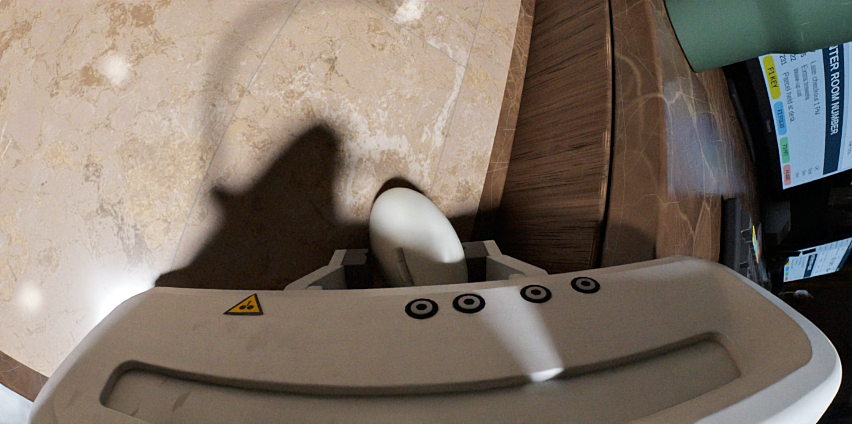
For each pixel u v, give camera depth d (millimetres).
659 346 56
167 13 117
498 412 52
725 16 134
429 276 113
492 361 61
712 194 173
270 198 137
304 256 142
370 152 162
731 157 242
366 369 62
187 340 69
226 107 130
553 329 68
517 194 199
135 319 75
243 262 129
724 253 174
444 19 194
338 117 155
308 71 150
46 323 82
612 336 62
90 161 100
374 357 65
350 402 57
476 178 193
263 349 68
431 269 112
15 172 80
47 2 84
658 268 83
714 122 204
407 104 175
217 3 129
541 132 199
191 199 121
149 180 113
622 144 145
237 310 82
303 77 148
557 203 169
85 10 96
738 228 170
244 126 134
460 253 113
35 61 84
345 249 140
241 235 130
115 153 106
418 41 182
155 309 81
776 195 699
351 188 156
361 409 55
